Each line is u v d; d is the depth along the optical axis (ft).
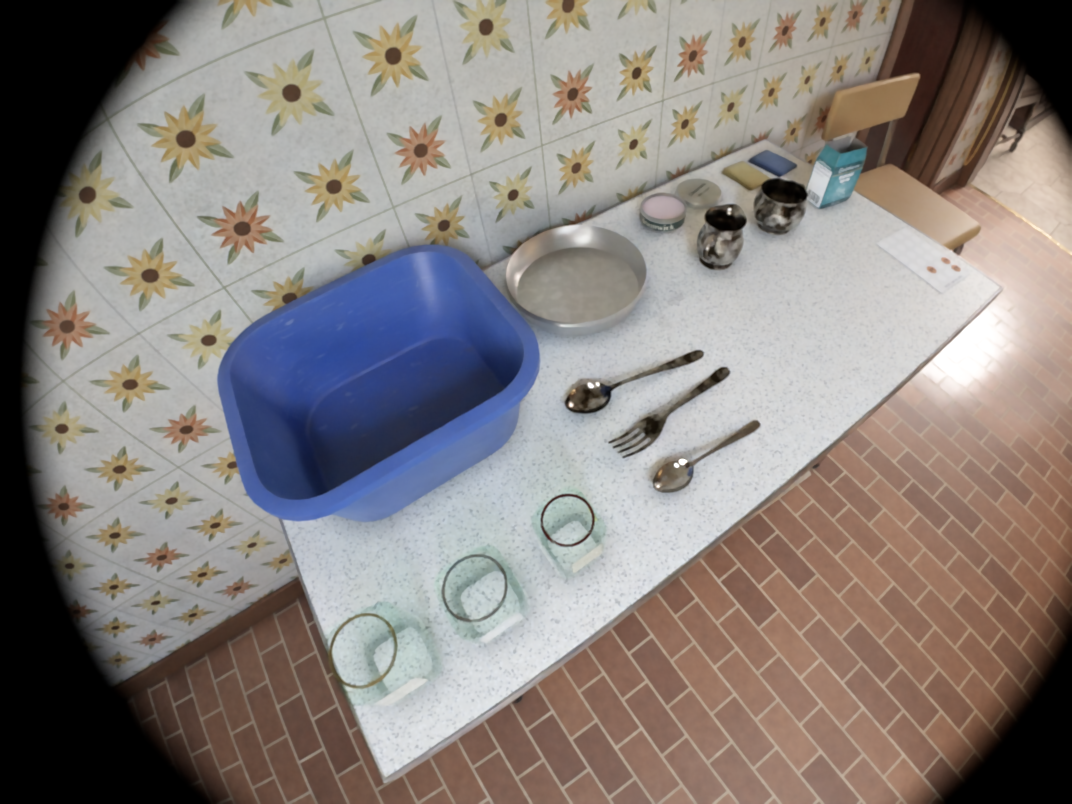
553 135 2.551
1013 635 3.613
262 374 2.029
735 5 2.583
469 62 2.025
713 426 2.163
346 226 2.226
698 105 2.997
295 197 1.989
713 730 3.475
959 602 3.841
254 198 1.885
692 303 2.593
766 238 2.870
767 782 3.238
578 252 2.860
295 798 3.240
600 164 2.884
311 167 1.945
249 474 1.581
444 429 1.649
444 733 1.538
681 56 2.646
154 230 1.712
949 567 4.021
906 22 3.516
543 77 2.278
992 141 6.631
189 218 1.772
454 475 2.054
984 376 5.156
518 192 2.680
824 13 3.012
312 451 2.165
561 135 2.580
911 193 3.774
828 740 3.361
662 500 1.980
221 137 1.654
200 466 2.618
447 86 2.046
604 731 3.516
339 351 2.271
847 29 3.259
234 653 3.884
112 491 2.328
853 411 2.170
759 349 2.397
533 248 2.790
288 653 3.892
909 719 3.373
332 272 2.345
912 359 2.320
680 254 2.818
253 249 2.026
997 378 5.131
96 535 2.419
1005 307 5.741
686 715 3.548
